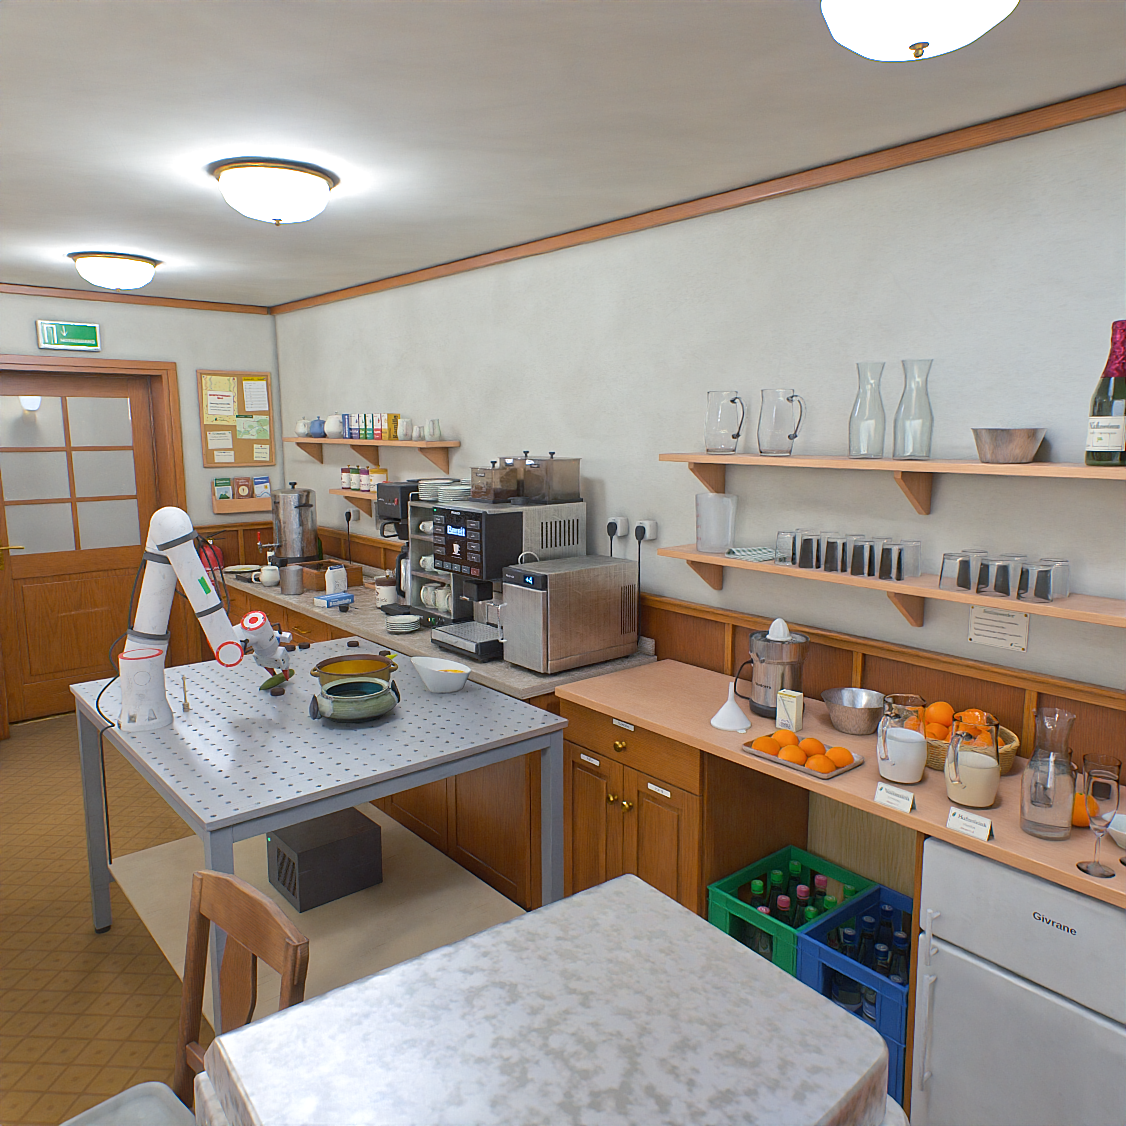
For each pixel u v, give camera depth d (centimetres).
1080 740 223.5
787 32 170.9
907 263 245.6
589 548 360.5
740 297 289.8
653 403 324.6
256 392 573.2
